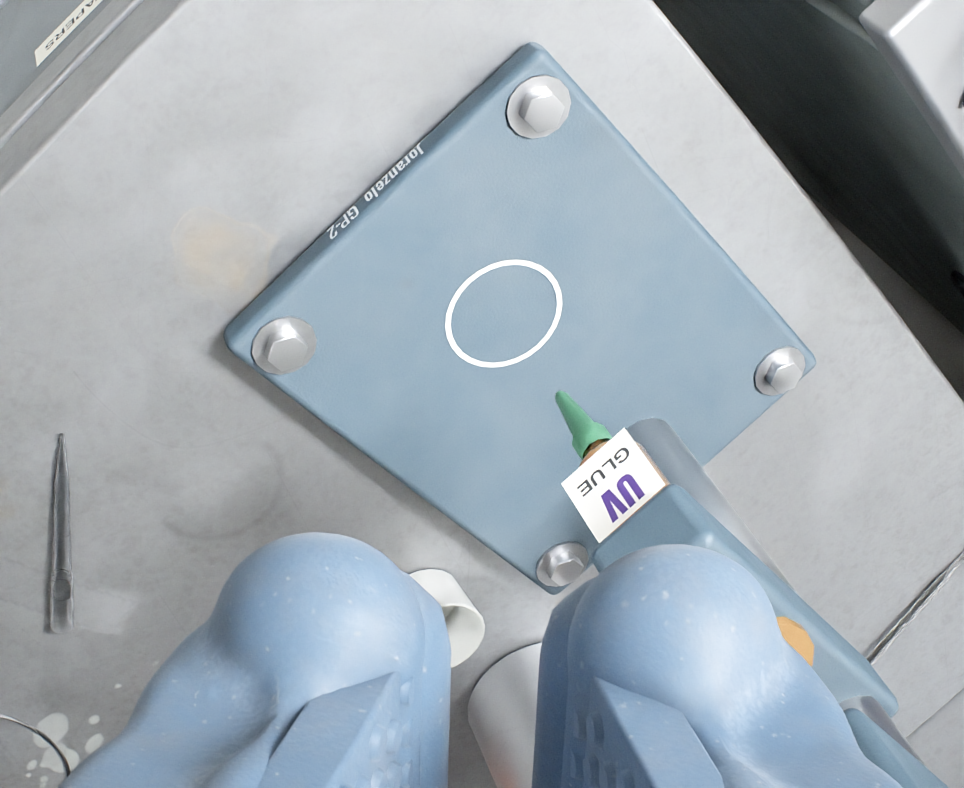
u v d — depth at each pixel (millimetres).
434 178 513
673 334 586
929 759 809
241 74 484
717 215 580
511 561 624
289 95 494
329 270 519
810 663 408
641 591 123
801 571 711
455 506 597
